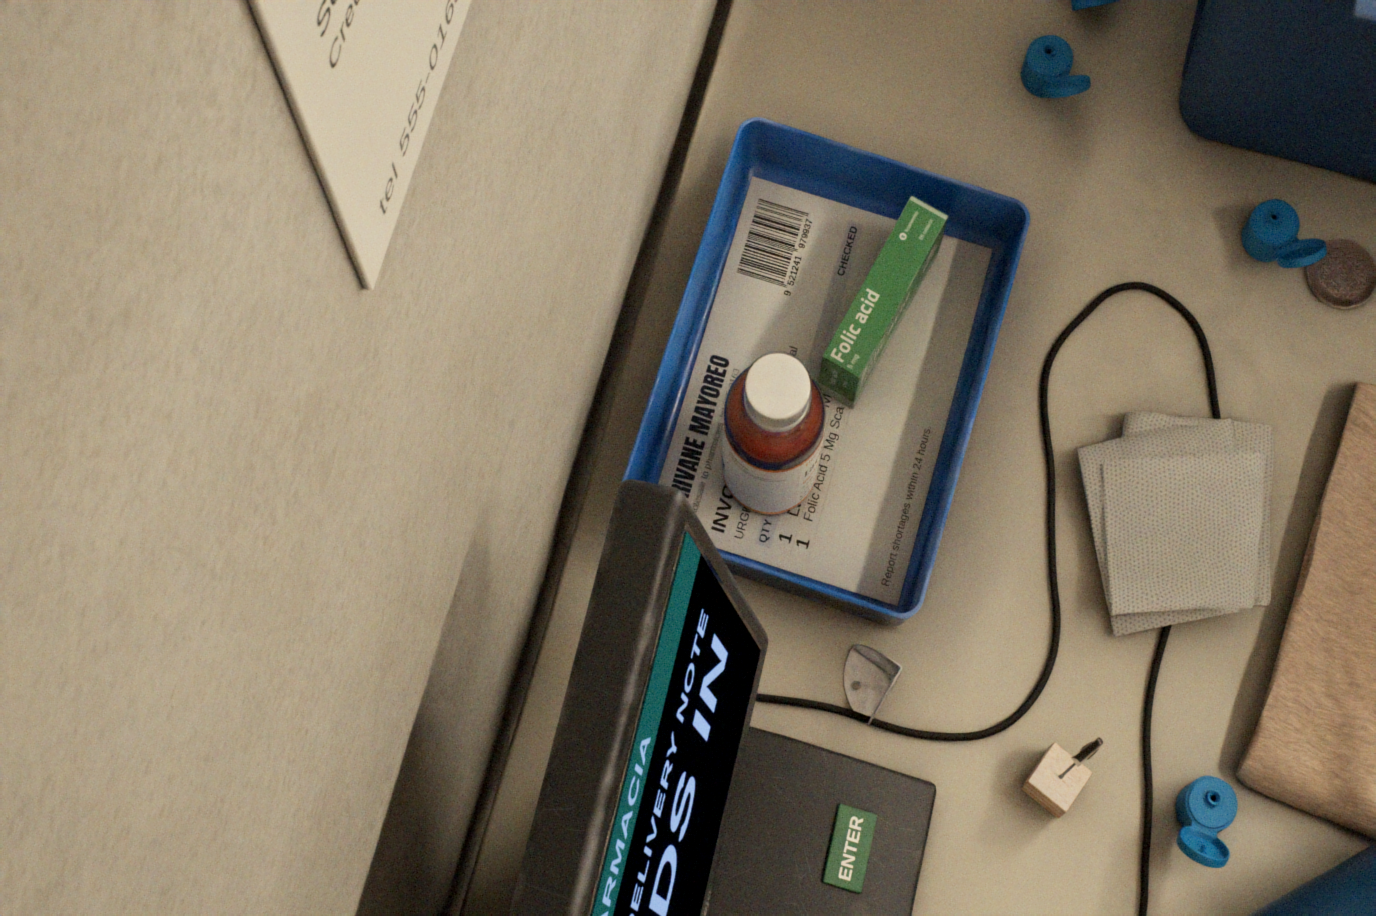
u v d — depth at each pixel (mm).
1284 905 1002
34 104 355
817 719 1077
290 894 704
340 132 525
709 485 1110
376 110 553
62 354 395
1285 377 1132
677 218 1160
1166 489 1091
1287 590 1097
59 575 422
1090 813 1063
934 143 1173
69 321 394
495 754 1102
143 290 428
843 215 1156
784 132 1130
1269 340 1139
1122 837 1060
